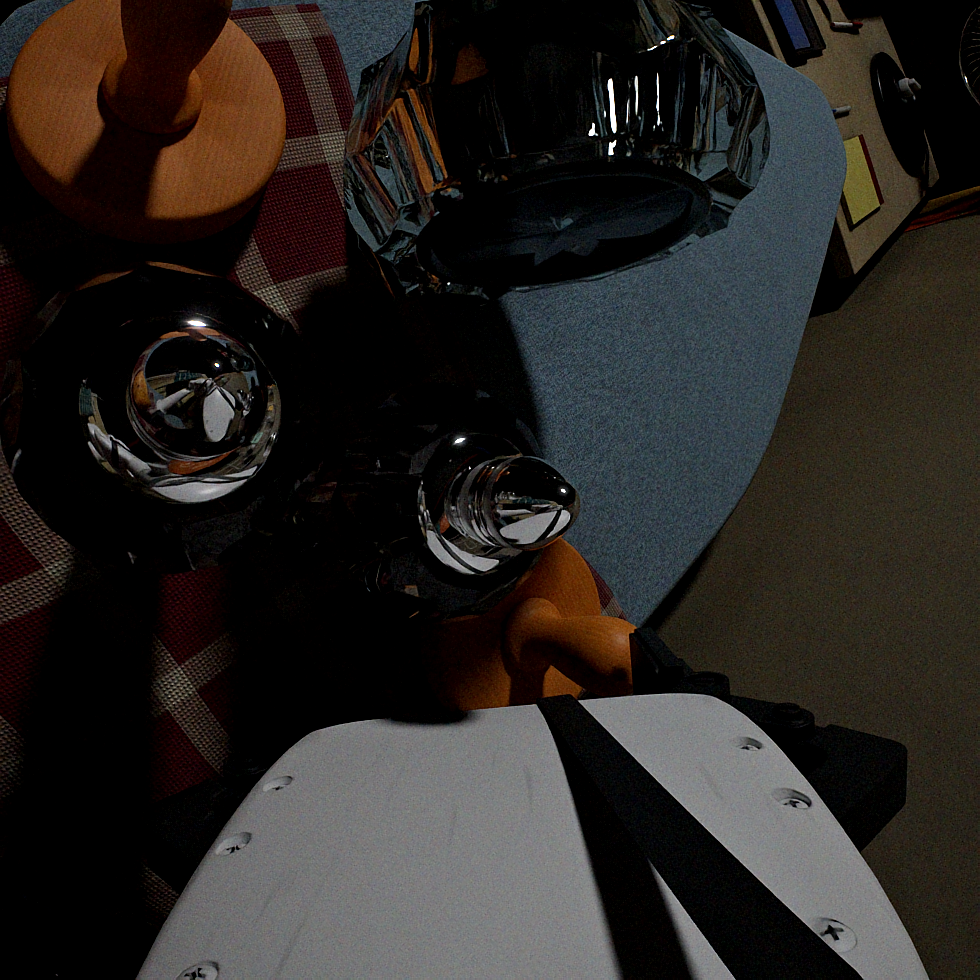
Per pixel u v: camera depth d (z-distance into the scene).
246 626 0.201
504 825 0.077
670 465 0.340
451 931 0.057
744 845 0.069
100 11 0.156
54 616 0.166
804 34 0.677
